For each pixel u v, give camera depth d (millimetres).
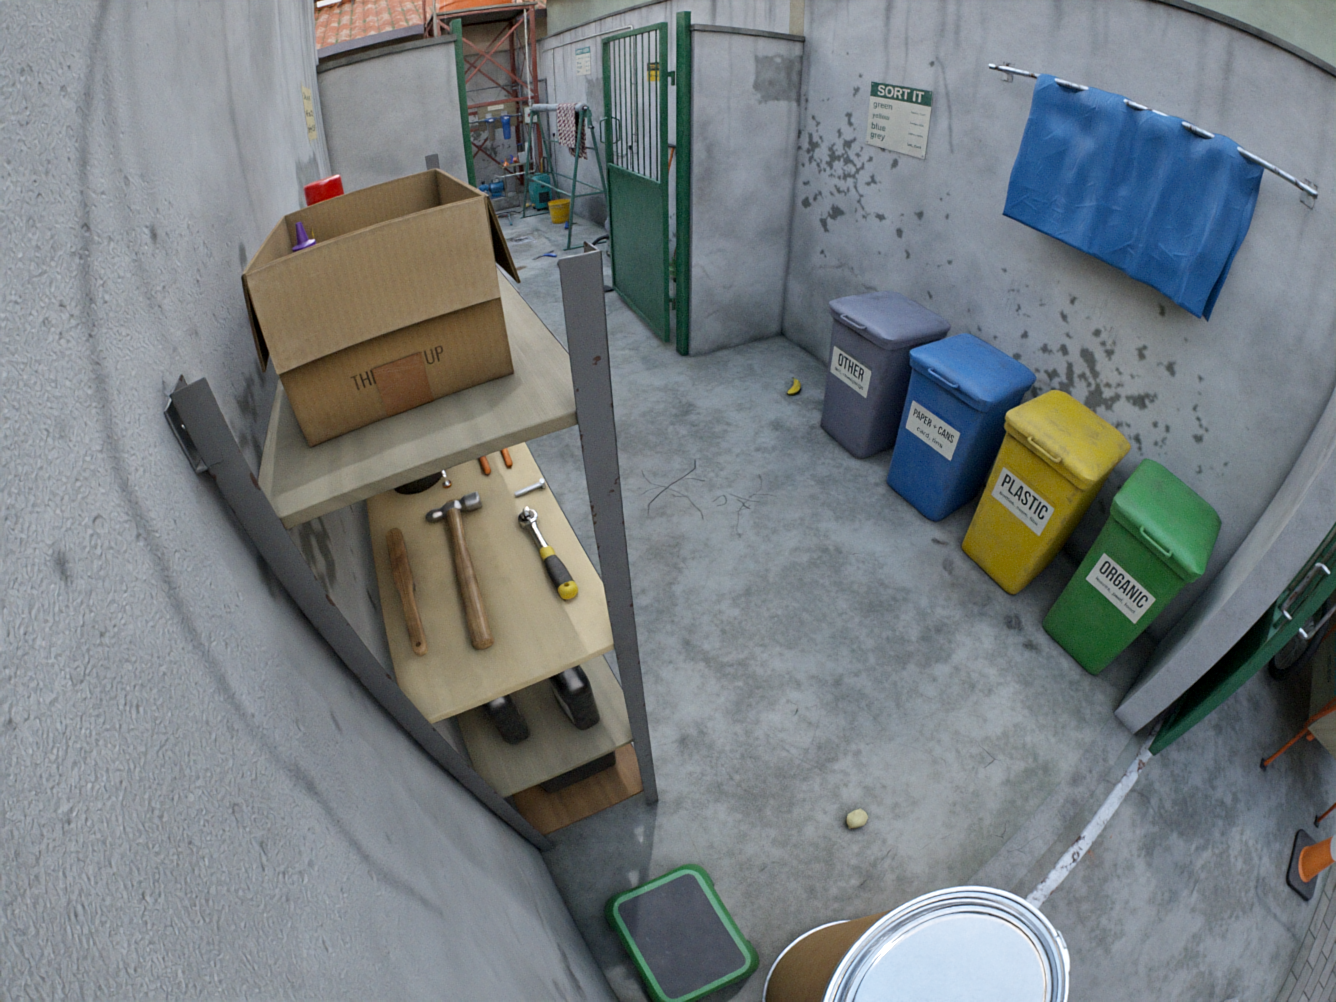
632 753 1283
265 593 377
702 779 1376
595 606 772
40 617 101
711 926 907
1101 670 1489
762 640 1723
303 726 346
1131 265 1227
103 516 170
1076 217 1346
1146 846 1010
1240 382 1069
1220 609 982
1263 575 837
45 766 73
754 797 1333
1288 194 666
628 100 3811
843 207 2445
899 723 1479
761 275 2968
